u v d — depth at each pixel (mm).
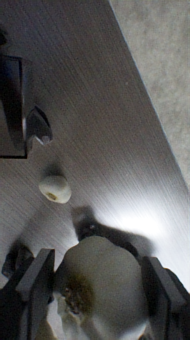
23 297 71
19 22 222
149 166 343
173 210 404
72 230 385
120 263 85
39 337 433
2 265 399
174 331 66
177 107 1207
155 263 96
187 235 451
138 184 358
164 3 946
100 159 321
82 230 382
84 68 254
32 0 215
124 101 283
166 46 1036
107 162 326
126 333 77
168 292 75
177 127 1271
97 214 376
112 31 240
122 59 257
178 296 73
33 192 330
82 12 227
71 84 261
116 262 85
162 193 378
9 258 372
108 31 239
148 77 1095
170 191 379
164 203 391
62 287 95
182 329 57
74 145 302
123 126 301
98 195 355
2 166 299
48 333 455
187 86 1155
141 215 396
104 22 234
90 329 82
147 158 335
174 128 1271
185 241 460
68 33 234
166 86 1135
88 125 291
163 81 1119
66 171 321
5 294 64
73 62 249
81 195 349
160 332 74
